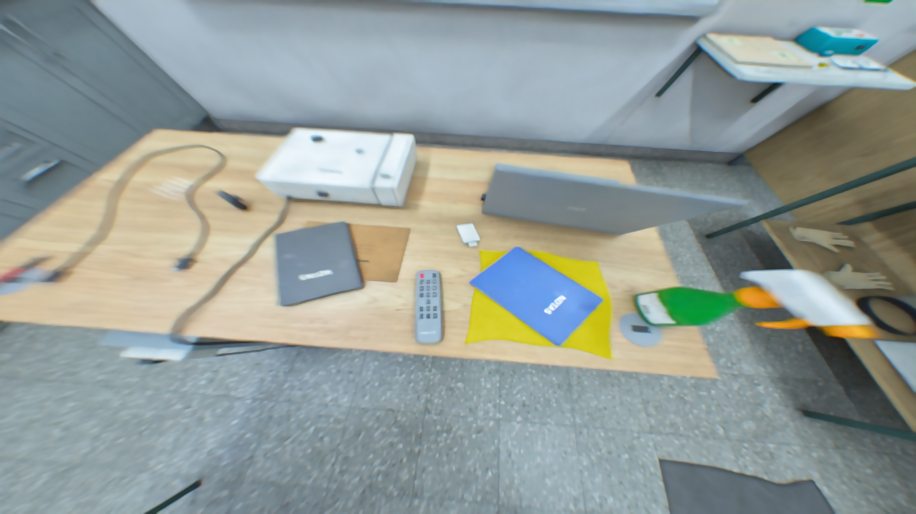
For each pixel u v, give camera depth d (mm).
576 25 1094
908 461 889
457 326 419
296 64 1355
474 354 395
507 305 428
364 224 532
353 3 1079
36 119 1052
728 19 1035
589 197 361
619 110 1471
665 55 1179
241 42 1268
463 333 413
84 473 818
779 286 262
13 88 990
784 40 1088
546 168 648
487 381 995
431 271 457
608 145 1729
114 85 1266
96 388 948
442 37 1178
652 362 395
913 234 1030
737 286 1257
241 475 825
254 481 818
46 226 509
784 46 1016
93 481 808
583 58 1218
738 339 1111
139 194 563
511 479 836
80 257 472
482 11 1072
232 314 420
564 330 407
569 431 912
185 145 663
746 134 1564
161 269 462
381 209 557
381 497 805
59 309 417
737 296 299
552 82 1343
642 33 1103
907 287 993
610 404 962
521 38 1157
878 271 1031
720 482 843
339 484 819
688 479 845
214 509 780
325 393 958
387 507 792
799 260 1052
